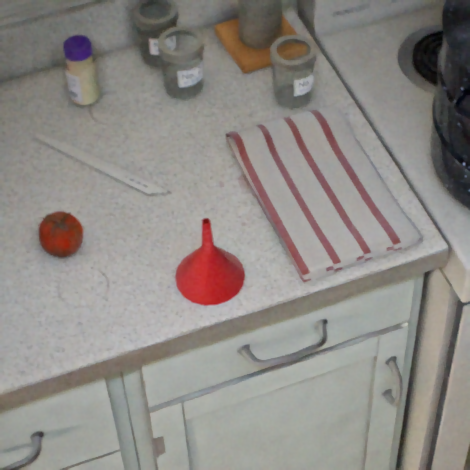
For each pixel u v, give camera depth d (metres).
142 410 1.839
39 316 1.650
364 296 1.811
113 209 1.772
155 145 1.855
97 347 1.620
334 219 1.751
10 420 1.690
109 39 1.969
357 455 2.209
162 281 1.690
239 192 1.796
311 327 1.817
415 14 2.077
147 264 1.709
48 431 1.747
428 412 2.086
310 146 1.842
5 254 1.718
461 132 1.678
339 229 1.738
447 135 1.720
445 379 1.995
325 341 1.796
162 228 1.751
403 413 2.182
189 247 1.729
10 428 1.704
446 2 1.664
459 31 1.618
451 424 2.058
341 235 1.728
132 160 1.835
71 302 1.666
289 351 1.842
